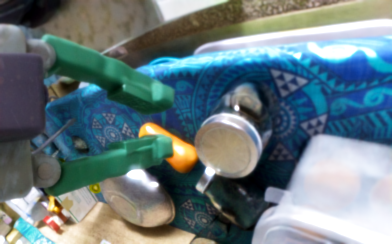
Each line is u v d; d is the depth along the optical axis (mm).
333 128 142
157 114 344
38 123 64
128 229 767
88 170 117
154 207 517
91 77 100
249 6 395
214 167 210
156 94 113
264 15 389
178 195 516
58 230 988
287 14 315
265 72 158
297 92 148
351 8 194
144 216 557
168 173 473
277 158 238
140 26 284
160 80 276
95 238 827
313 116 152
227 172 201
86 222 915
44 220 896
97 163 118
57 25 374
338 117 129
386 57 62
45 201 1013
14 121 60
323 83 118
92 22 326
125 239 746
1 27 57
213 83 222
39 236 951
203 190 335
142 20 270
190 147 333
